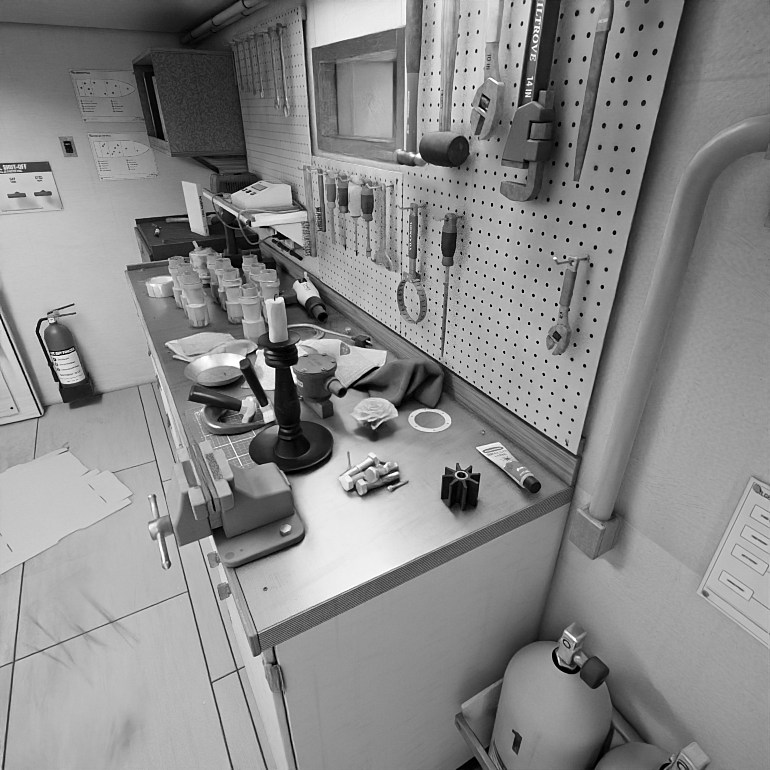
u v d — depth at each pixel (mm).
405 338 1245
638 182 617
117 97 2363
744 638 662
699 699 750
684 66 556
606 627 890
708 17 524
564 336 742
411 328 1206
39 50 2162
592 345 741
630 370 658
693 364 631
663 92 567
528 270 818
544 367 841
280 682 692
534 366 861
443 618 839
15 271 2461
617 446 709
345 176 1263
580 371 774
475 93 825
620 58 599
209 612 1650
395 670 834
